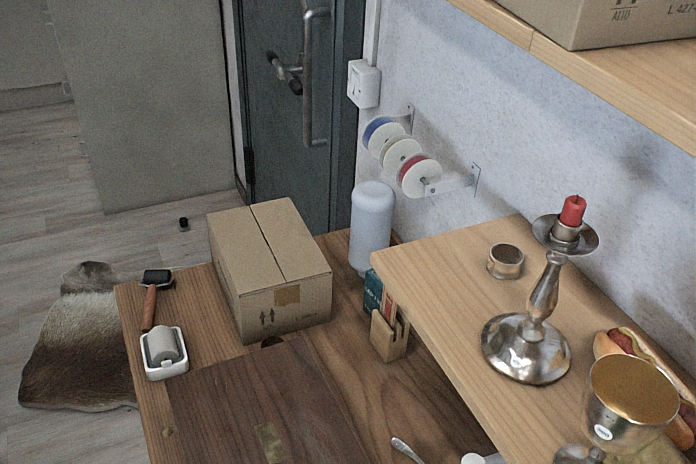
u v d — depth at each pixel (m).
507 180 0.960
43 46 3.303
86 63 2.344
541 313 0.669
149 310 1.166
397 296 0.805
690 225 0.671
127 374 2.059
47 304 2.345
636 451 0.528
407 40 1.148
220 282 1.261
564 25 0.525
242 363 1.023
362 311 1.232
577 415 0.663
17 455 1.861
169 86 2.535
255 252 1.149
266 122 2.219
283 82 1.917
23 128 3.339
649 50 0.537
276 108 2.057
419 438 1.014
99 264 2.501
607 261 0.800
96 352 2.130
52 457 1.861
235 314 1.149
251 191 2.730
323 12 1.436
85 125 2.488
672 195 0.683
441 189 1.025
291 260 1.136
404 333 1.097
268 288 1.083
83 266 2.490
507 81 0.904
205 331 1.173
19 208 2.795
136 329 1.169
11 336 2.216
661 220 0.705
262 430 0.926
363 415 1.043
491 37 0.915
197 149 2.769
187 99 2.603
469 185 1.048
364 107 1.310
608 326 0.767
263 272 1.108
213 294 1.250
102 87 2.424
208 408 0.953
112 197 2.738
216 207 2.865
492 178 0.997
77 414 1.980
